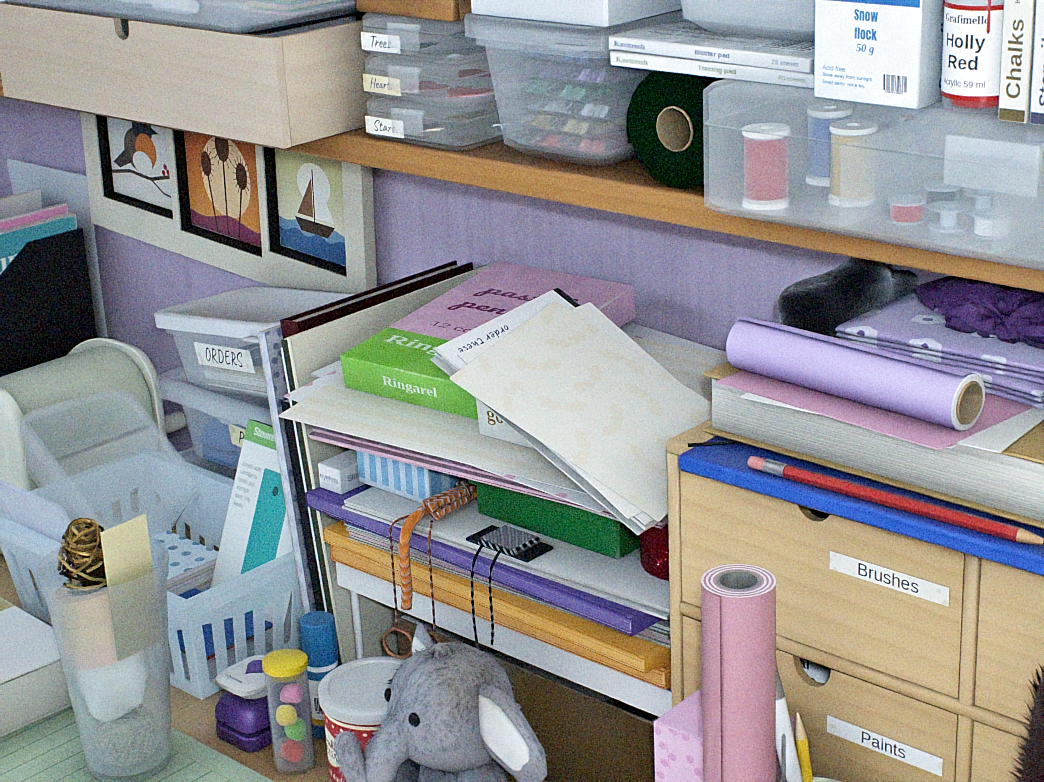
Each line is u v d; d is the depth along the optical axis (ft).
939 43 3.009
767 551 3.435
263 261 5.495
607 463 3.653
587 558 3.950
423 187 5.041
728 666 2.964
